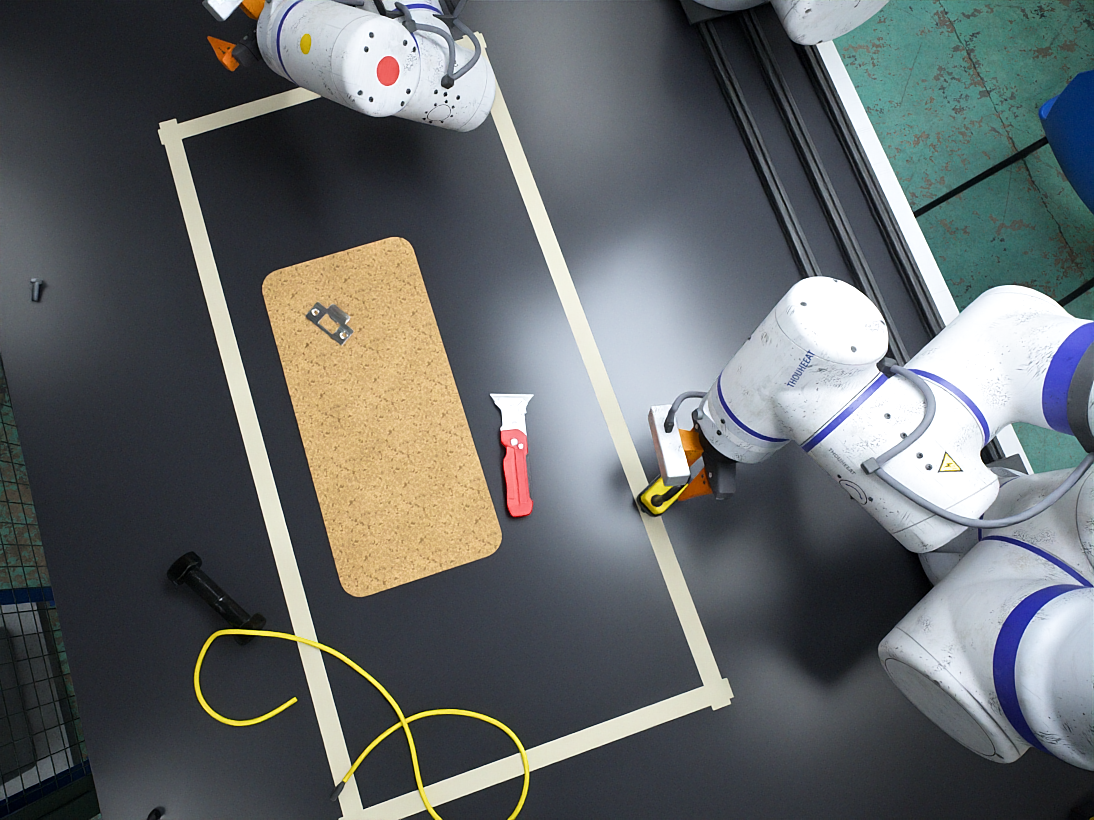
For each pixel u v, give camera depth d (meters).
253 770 0.959
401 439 1.044
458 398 1.058
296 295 1.081
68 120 1.127
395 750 0.968
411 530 1.020
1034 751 0.989
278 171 1.120
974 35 2.245
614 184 1.131
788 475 1.052
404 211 1.113
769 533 1.036
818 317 0.647
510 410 1.044
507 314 1.087
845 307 0.665
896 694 0.999
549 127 1.146
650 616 1.010
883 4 0.976
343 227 1.106
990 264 2.103
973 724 0.735
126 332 1.066
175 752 0.961
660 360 1.079
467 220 1.113
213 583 0.981
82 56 1.148
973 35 2.245
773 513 1.041
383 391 1.057
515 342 1.079
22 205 1.099
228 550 1.011
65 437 1.035
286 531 1.018
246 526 1.018
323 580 1.007
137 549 1.008
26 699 1.702
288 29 0.821
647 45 1.179
